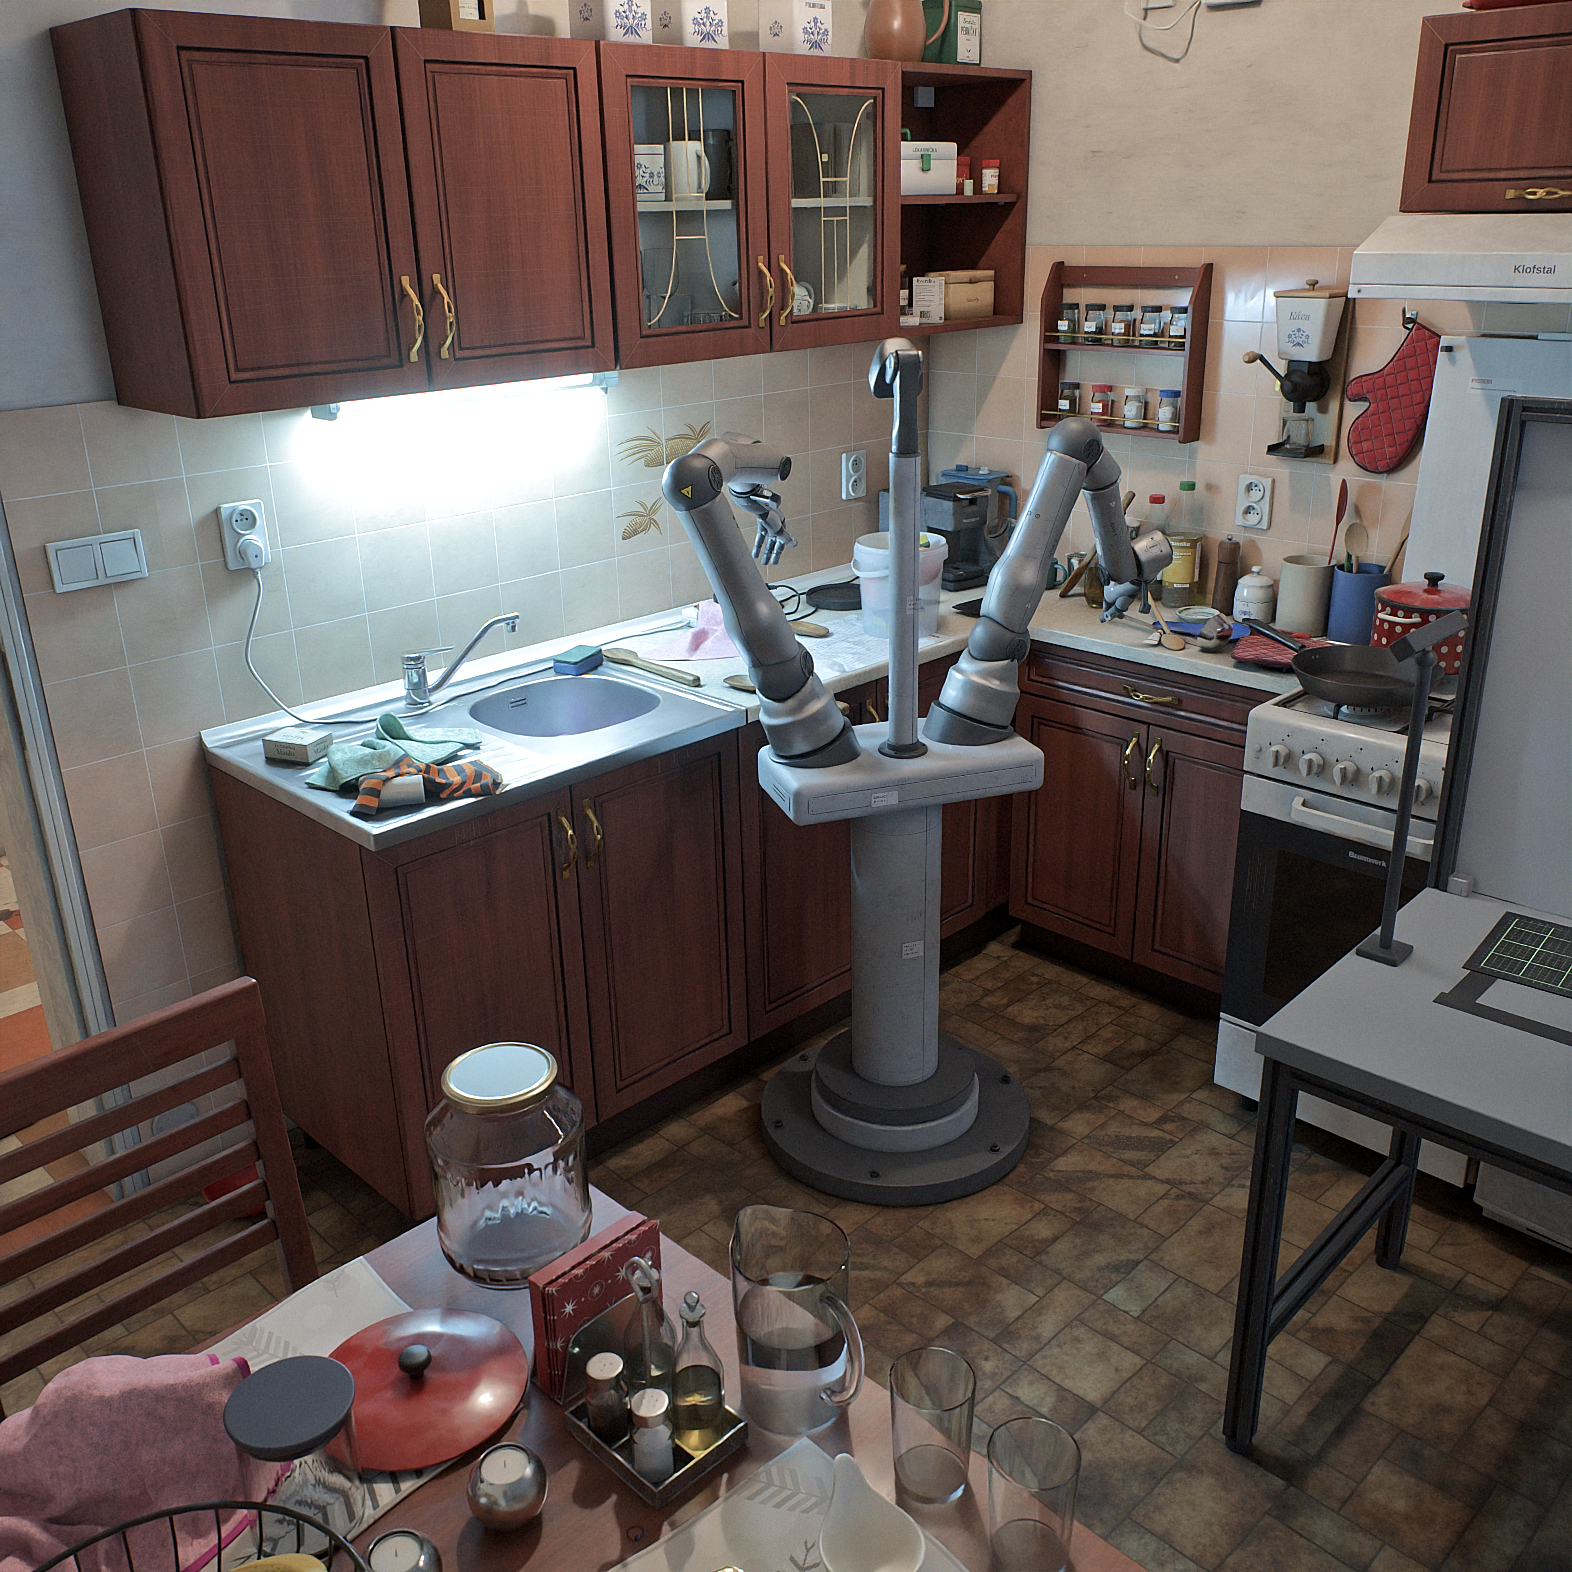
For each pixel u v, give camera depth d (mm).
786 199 2917
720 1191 2786
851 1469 1165
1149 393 3381
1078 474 2593
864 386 3656
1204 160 3143
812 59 2877
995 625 2655
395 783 2363
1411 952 2113
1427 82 2500
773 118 2844
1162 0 3103
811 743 2574
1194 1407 2264
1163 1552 2024
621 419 3151
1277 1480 2133
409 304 2402
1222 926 3174
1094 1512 2088
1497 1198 2550
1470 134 2480
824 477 3635
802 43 2928
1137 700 3172
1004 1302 2489
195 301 2161
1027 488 3695
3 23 2177
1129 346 3344
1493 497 2086
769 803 2948
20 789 2486
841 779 2538
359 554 2792
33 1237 2700
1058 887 3473
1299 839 2657
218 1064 1656
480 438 2917
